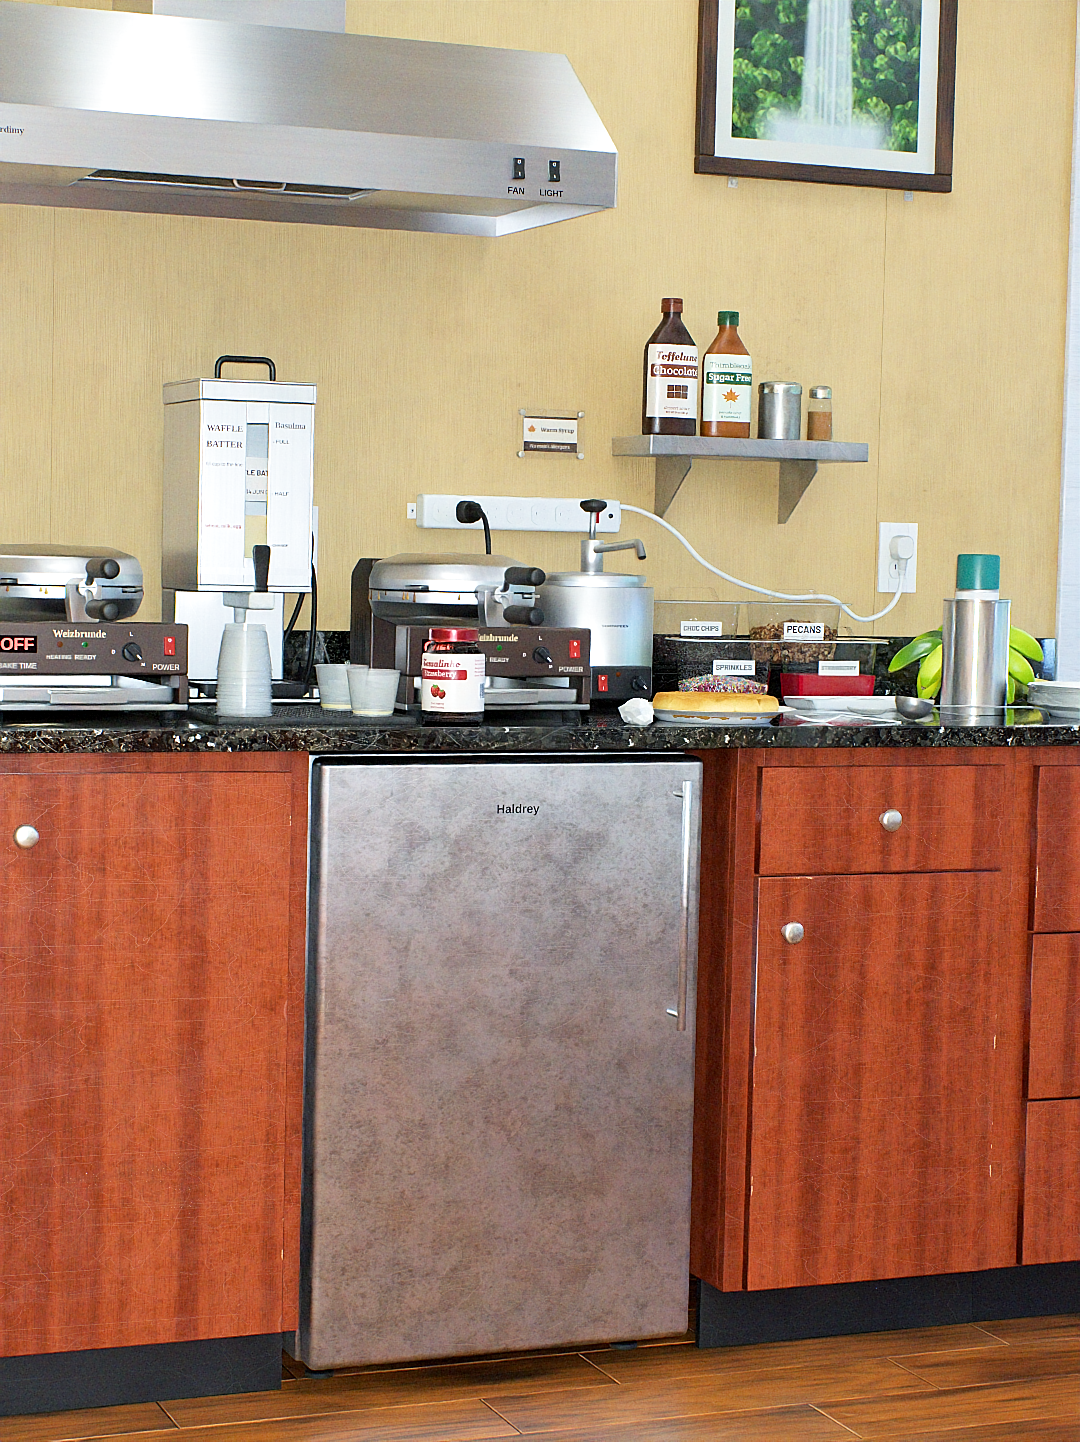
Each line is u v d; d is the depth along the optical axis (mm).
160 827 3507
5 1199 3464
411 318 4272
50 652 3566
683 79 4416
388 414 4268
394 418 4272
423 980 3679
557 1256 3779
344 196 4137
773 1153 3868
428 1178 3701
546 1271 3775
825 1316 4019
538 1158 3759
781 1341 3993
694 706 3800
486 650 3792
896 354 4593
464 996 3703
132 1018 3510
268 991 3575
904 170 4564
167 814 3509
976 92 4617
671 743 3735
